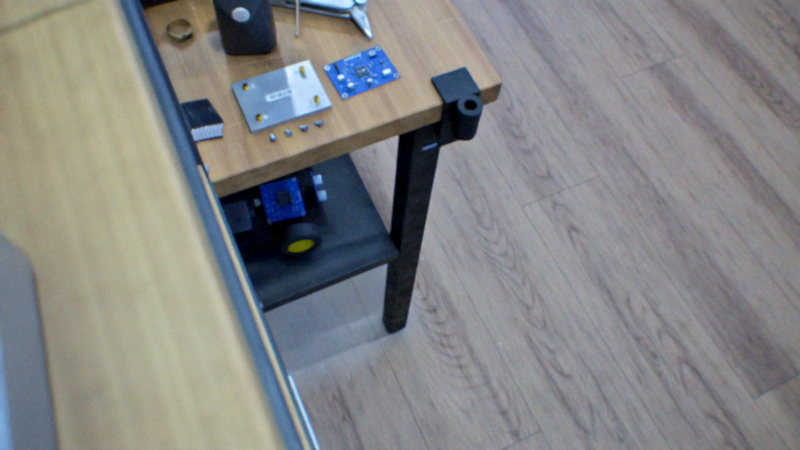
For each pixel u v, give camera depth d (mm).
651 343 1433
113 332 77
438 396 1348
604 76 1778
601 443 1327
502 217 1553
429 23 695
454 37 688
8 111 90
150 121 91
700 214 1595
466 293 1457
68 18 98
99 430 72
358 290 1443
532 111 1706
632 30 1864
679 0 1932
